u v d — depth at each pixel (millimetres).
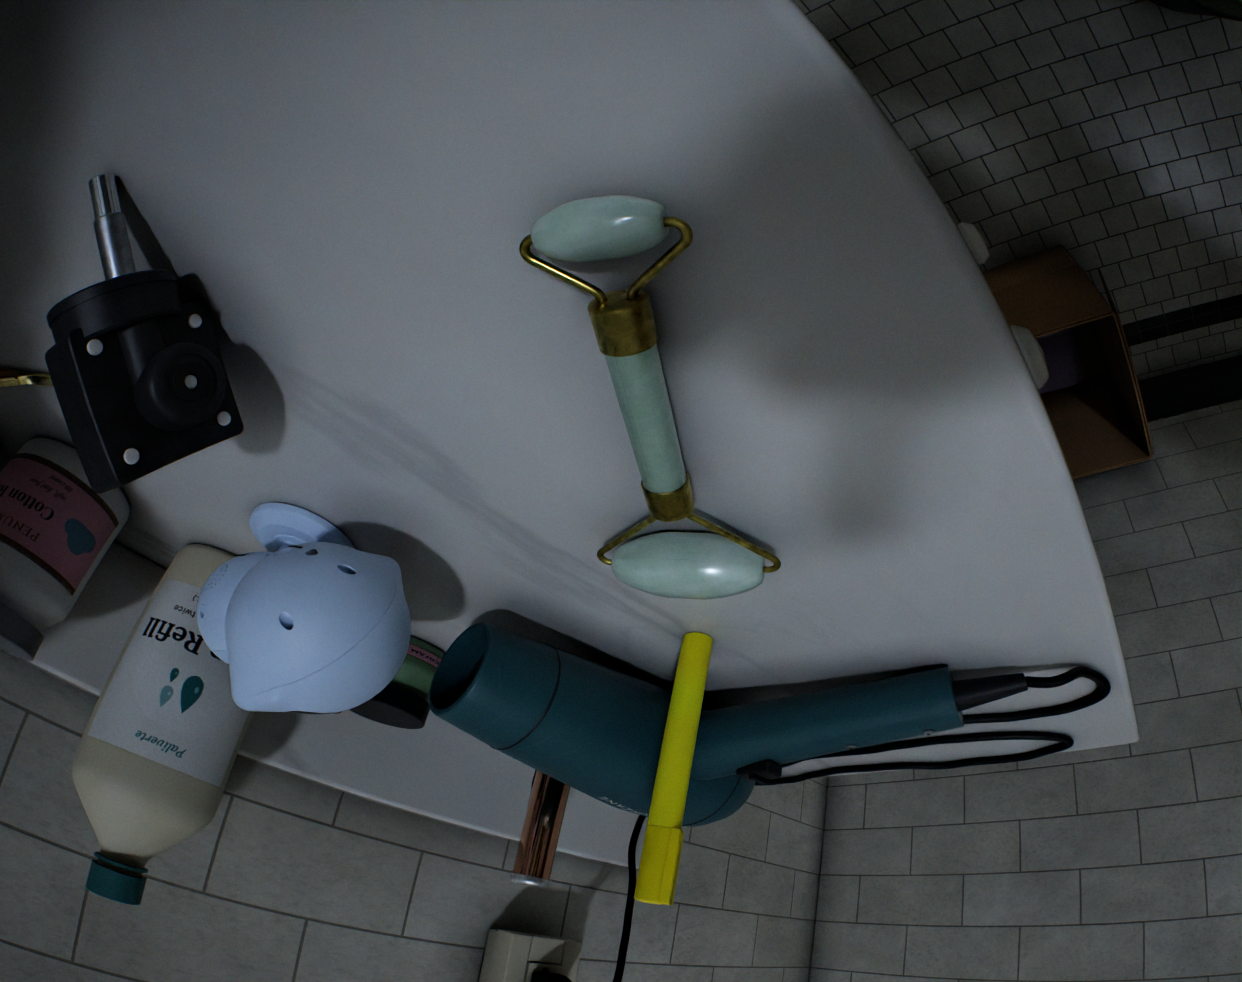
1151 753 663
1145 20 341
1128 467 858
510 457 194
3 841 188
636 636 311
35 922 191
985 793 778
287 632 173
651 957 581
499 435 184
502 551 249
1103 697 302
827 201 105
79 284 105
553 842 397
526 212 111
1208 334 775
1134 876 608
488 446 189
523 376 160
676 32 70
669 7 65
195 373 121
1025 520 194
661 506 184
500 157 97
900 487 189
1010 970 640
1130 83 434
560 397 168
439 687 286
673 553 210
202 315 125
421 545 250
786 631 288
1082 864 654
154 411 114
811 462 184
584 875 543
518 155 97
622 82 81
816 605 264
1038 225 689
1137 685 713
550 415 175
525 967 424
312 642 177
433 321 141
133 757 208
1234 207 549
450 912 429
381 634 198
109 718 206
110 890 189
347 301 133
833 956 786
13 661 214
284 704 186
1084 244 698
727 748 321
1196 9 262
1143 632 737
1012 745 403
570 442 186
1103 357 870
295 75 67
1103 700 319
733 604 271
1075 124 520
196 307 122
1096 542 841
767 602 266
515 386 164
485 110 85
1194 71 381
